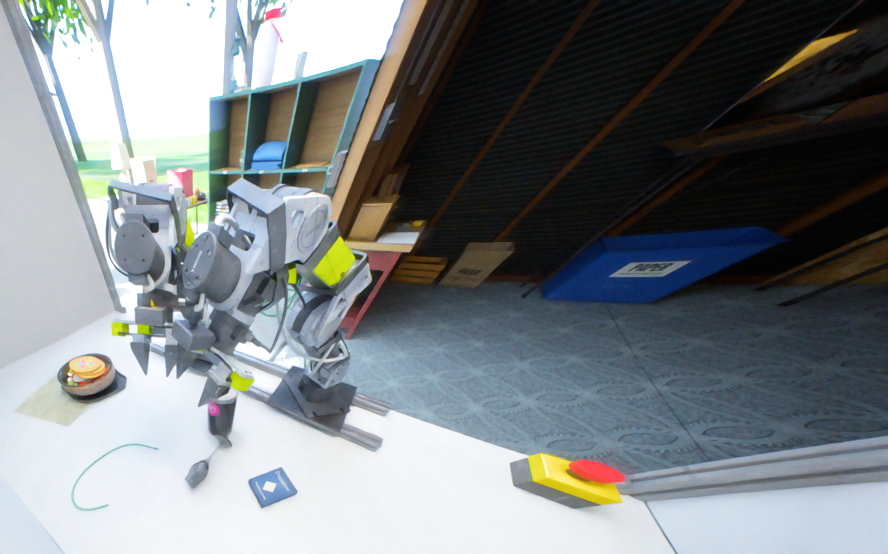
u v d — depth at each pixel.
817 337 1.853
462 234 2.731
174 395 0.733
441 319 2.326
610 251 2.133
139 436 0.632
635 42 2.026
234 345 0.318
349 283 0.322
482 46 2.220
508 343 2.021
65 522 0.493
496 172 2.447
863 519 0.384
